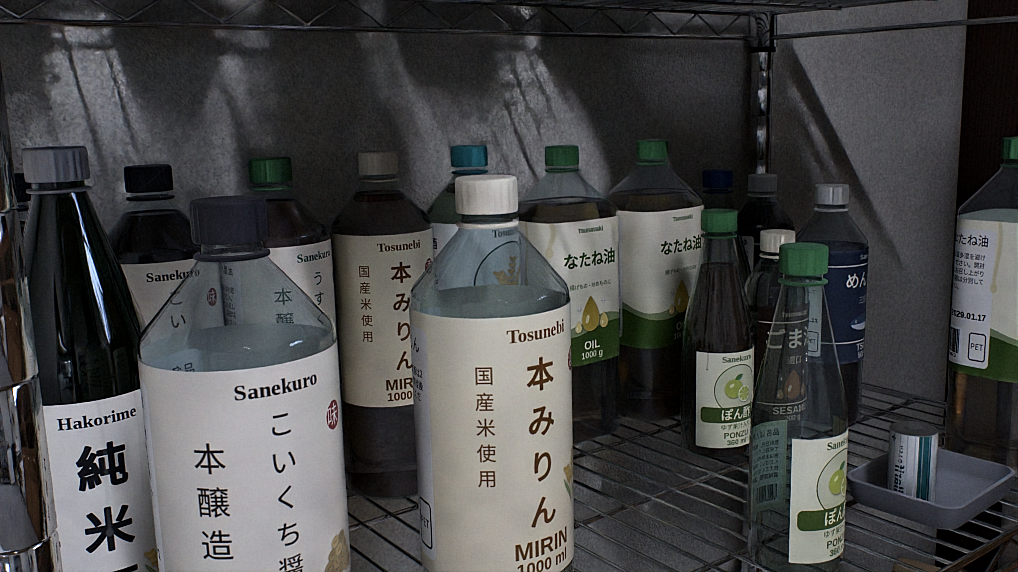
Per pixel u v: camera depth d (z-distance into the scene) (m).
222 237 0.386
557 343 0.466
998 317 0.785
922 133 1.377
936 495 0.750
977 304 0.796
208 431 0.374
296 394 0.384
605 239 0.865
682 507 1.169
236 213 0.385
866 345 1.363
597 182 1.016
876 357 1.383
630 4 0.958
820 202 0.900
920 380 1.464
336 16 0.814
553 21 0.953
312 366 0.390
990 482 0.762
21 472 0.285
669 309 0.920
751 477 0.646
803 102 1.206
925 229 1.416
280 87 0.793
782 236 0.855
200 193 0.764
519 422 0.458
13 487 0.283
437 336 0.456
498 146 0.933
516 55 0.931
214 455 0.376
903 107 1.340
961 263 0.803
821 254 0.608
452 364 0.455
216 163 0.769
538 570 0.476
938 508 0.688
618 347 0.899
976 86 1.409
